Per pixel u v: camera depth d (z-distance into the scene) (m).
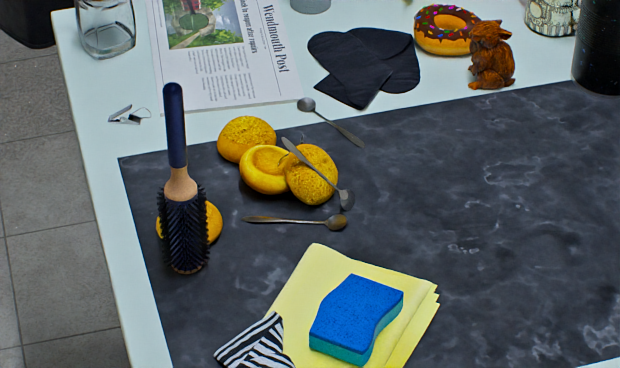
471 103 1.716
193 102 1.708
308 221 1.540
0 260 2.557
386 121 1.687
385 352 1.373
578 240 1.520
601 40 1.671
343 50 1.797
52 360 2.361
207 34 1.826
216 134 1.668
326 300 1.394
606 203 1.568
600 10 1.645
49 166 2.773
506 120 1.689
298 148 1.554
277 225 1.539
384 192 1.583
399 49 1.794
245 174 1.558
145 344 1.398
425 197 1.576
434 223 1.542
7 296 2.483
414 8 1.887
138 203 1.567
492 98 1.724
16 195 2.703
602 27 1.658
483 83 1.730
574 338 1.404
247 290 1.459
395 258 1.497
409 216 1.551
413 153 1.638
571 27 1.825
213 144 1.651
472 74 1.737
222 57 1.784
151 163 1.623
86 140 1.659
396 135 1.665
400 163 1.624
